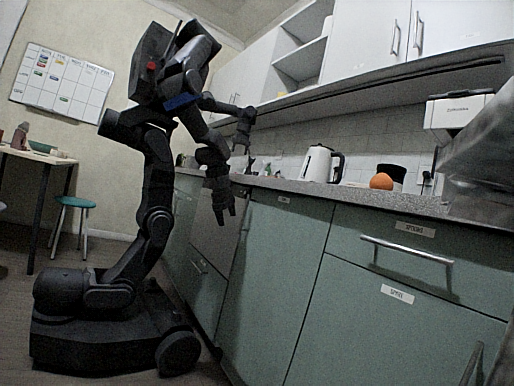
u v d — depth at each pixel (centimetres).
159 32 85.1
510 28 50.8
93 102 216.9
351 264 57.7
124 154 240.8
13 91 176.7
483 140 14.7
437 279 41.0
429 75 82.6
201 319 116.5
